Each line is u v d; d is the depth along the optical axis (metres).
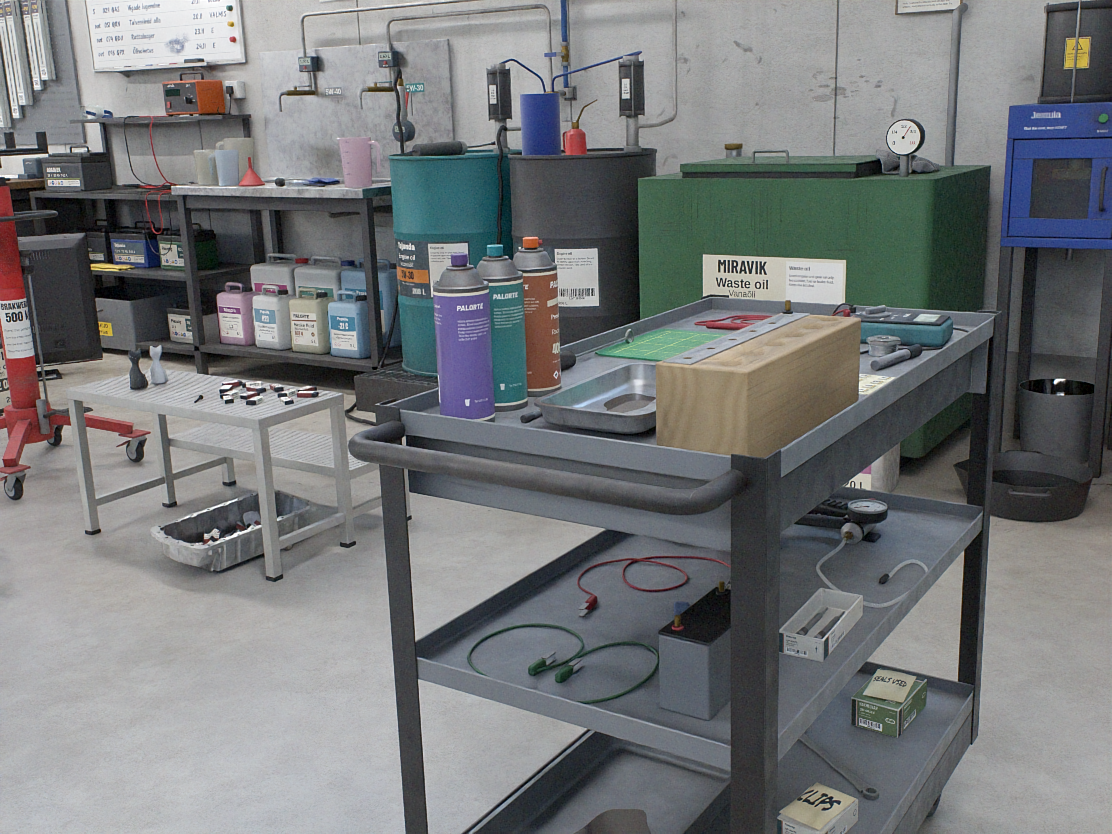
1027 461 3.745
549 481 1.205
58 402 5.373
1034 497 3.388
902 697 1.962
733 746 1.272
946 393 1.777
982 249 4.161
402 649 1.517
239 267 6.179
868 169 3.878
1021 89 4.083
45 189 6.649
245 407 3.238
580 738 1.943
